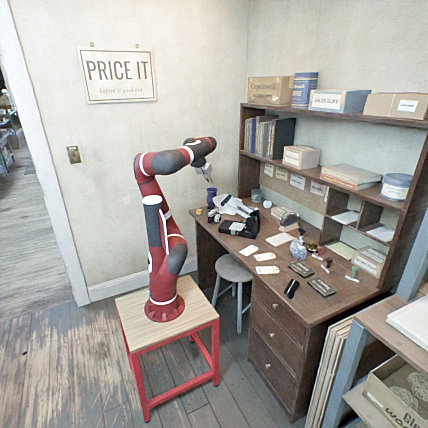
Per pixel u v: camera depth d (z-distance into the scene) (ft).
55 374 5.588
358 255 4.481
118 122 6.012
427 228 2.995
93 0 5.044
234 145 7.511
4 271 8.717
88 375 5.551
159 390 5.250
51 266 8.905
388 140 4.124
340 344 3.532
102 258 7.096
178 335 4.249
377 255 4.412
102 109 5.779
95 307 7.234
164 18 5.636
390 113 3.479
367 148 4.440
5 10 4.564
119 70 5.588
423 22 3.480
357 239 4.957
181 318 4.457
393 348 2.828
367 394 3.537
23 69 4.935
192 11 5.810
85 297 7.243
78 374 5.575
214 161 7.433
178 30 5.831
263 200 7.094
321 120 5.125
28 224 11.614
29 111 5.201
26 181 16.773
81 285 7.059
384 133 4.155
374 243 4.674
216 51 6.339
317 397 4.168
